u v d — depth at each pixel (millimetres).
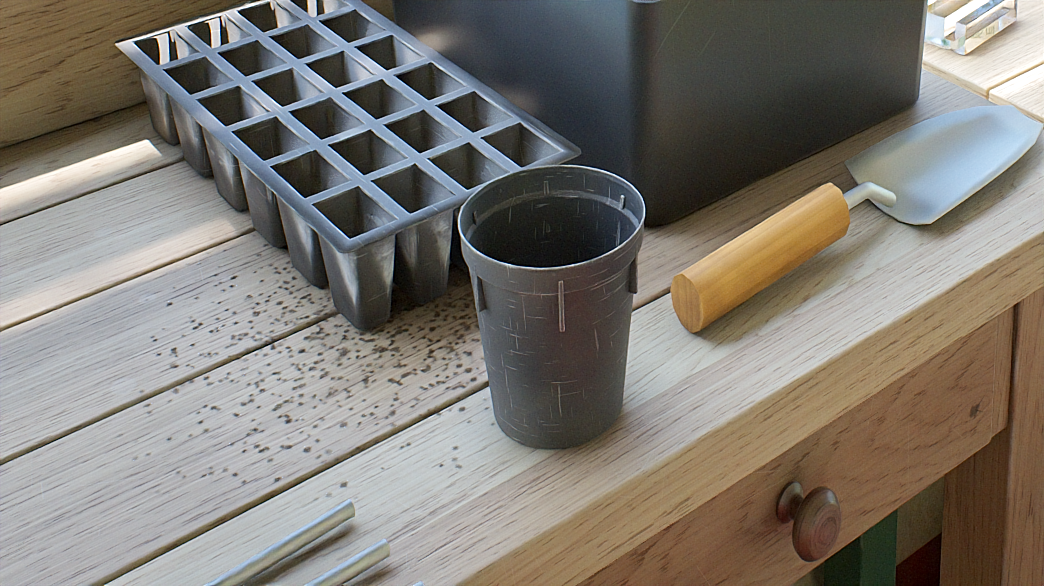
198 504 735
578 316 747
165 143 1045
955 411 985
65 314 870
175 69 1016
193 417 792
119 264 915
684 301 858
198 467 758
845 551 1722
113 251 927
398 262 883
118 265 914
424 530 721
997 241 948
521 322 745
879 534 1717
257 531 719
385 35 1059
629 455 769
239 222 958
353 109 963
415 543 714
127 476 752
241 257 923
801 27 998
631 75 925
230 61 1041
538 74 1007
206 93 980
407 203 905
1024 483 1061
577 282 737
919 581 1945
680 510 782
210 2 1114
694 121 951
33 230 947
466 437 780
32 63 1036
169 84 991
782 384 821
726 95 965
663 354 843
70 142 1045
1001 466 1051
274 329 859
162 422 788
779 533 887
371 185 881
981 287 925
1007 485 1050
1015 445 1043
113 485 746
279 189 876
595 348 759
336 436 780
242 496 740
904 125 1080
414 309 878
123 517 726
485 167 918
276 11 1111
